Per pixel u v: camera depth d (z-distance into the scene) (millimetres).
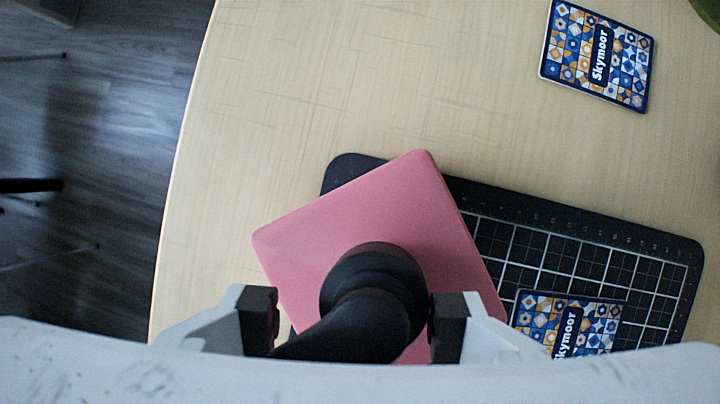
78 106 1274
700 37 263
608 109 274
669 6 265
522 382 78
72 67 1274
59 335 83
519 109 281
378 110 289
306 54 292
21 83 1301
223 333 114
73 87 1275
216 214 302
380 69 288
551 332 276
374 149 290
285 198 297
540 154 280
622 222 273
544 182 281
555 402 72
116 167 1265
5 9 1302
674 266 269
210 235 303
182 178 304
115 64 1255
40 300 1321
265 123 297
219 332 113
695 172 268
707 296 269
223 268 303
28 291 1326
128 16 1247
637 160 273
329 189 291
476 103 283
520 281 281
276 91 295
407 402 74
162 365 79
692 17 263
